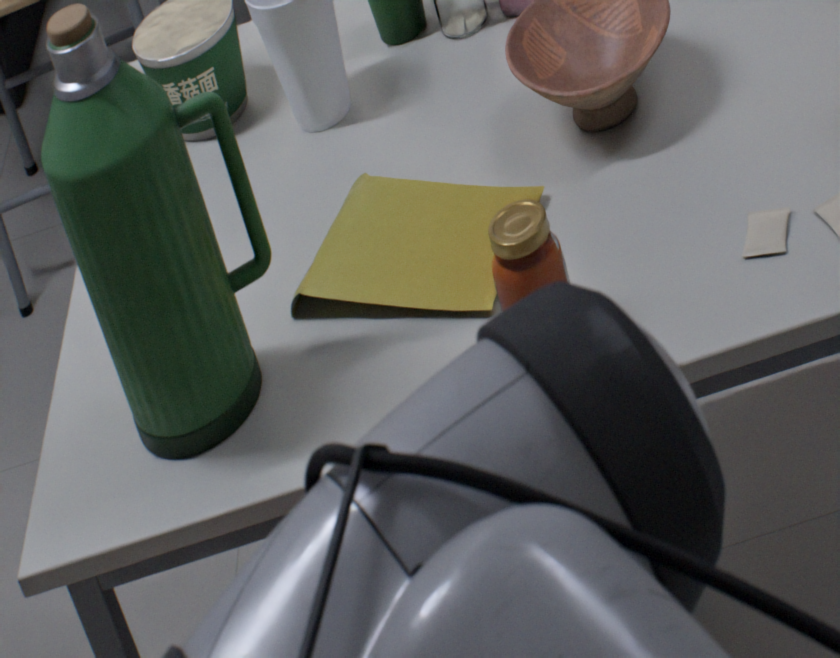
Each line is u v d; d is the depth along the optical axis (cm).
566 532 56.9
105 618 207.8
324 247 221.1
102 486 207.7
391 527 63.4
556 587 55.1
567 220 219.0
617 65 232.0
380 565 62.8
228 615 64.1
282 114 249.7
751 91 227.0
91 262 198.5
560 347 66.1
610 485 64.6
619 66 231.7
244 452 205.6
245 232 233.6
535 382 65.7
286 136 245.9
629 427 65.0
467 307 211.1
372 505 64.1
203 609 311.5
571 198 221.7
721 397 314.8
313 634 60.9
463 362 67.6
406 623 55.5
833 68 226.0
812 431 304.2
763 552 289.5
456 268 215.7
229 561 317.7
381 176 234.4
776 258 205.3
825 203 208.8
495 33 250.0
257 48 262.8
